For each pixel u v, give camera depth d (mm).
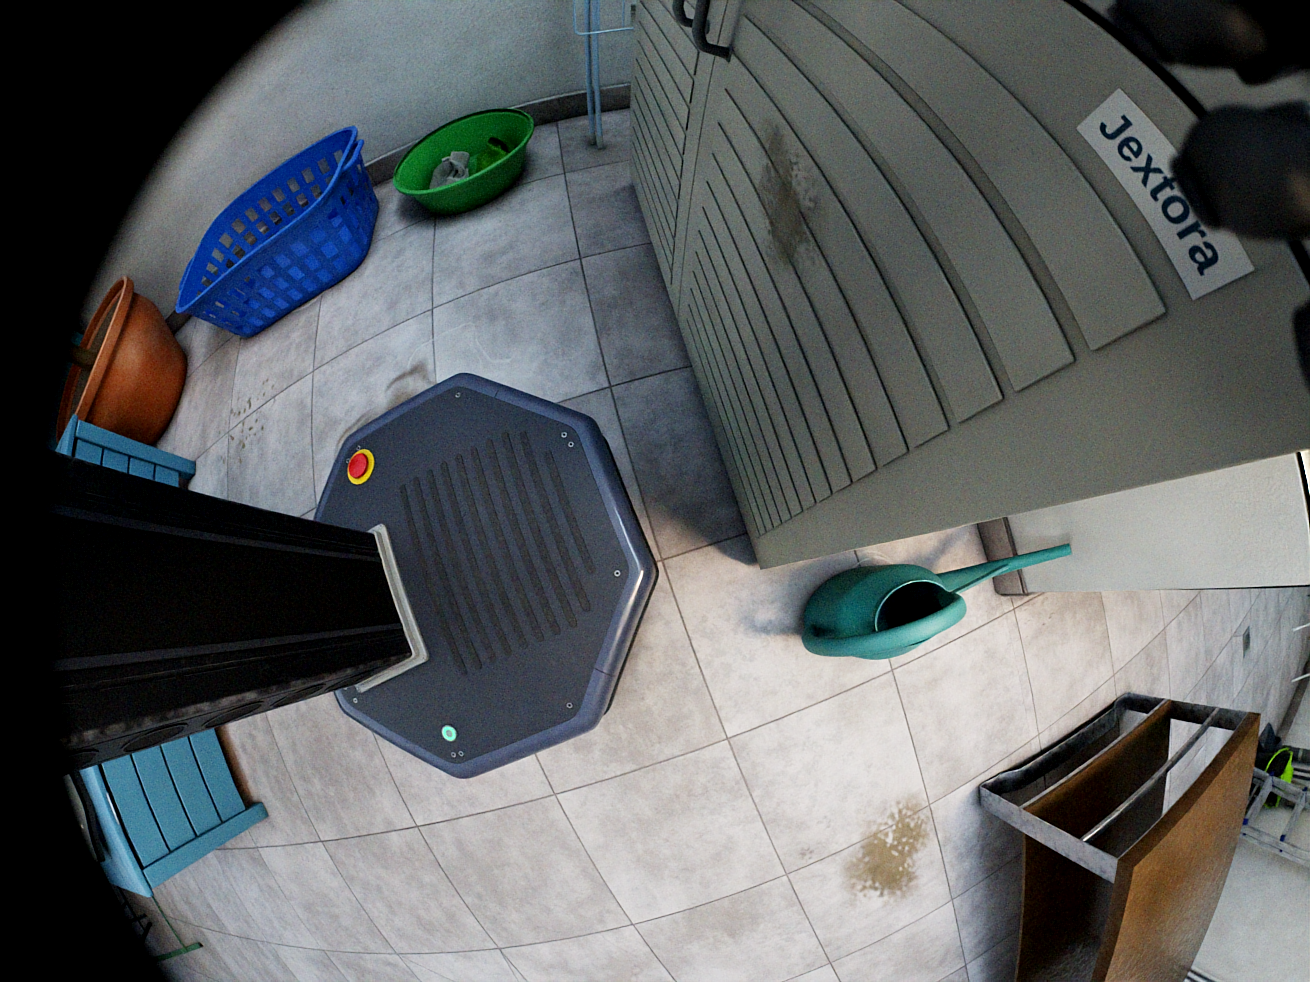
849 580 703
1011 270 130
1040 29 52
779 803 761
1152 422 106
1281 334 53
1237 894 878
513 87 540
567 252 720
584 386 722
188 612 109
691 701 737
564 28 421
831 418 325
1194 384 86
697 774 730
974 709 870
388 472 418
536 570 462
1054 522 694
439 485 436
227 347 463
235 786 398
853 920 780
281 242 342
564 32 433
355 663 291
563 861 656
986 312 152
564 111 690
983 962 863
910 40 93
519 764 656
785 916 746
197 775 295
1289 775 1083
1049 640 932
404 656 383
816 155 198
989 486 195
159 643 79
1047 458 156
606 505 486
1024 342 141
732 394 543
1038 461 161
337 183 366
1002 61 74
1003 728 888
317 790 523
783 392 387
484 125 584
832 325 268
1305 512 264
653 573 511
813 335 296
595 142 732
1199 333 78
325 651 253
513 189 688
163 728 70
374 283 604
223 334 451
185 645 101
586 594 475
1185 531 448
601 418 727
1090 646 971
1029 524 756
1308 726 1334
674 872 704
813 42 134
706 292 498
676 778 721
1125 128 59
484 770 433
